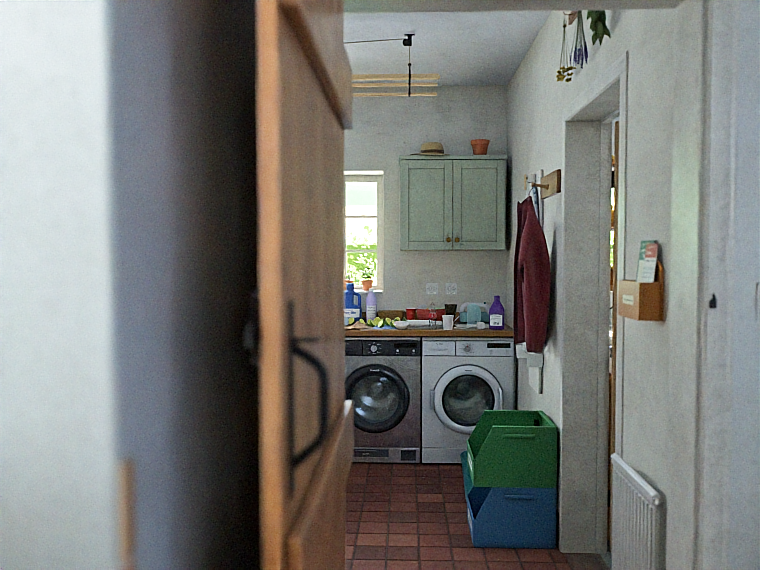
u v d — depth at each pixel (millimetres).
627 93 2338
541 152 3829
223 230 1059
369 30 3868
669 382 1783
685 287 1681
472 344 4632
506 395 4641
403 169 4868
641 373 2198
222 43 1052
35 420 672
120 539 674
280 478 785
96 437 671
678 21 1725
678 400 1724
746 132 1560
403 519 3727
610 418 3421
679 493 1718
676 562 1736
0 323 670
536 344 3447
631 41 2300
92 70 656
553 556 3268
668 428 1790
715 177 1559
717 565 1595
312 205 1046
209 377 986
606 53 2586
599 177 3230
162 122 791
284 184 805
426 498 4049
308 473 1004
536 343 3446
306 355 842
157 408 779
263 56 766
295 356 886
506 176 5141
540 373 3805
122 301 681
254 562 1277
